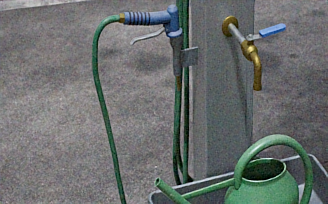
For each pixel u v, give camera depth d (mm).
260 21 4714
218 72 2396
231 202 2258
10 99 4109
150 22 2321
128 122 3895
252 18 2367
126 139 3778
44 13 4912
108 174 3562
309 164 2312
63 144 3763
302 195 2373
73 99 4086
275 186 2249
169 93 4098
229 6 2329
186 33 2474
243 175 2332
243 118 2482
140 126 3863
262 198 2237
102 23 2286
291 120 3855
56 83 4222
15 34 4700
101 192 3459
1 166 3638
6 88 4200
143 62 4368
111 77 4251
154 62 4364
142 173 3559
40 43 4595
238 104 2458
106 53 4467
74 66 4362
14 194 3467
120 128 3855
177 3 2508
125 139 3778
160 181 2162
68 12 4909
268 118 3877
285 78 4175
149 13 2321
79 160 3655
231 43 2375
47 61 4419
